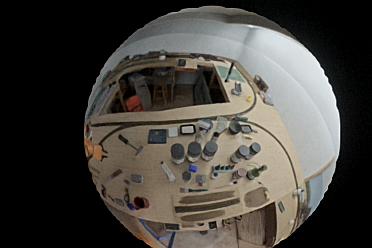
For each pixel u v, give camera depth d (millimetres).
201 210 571
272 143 1047
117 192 454
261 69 1640
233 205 631
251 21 533
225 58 2370
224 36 1898
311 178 763
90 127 572
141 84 1657
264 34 1230
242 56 2196
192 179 694
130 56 1668
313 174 730
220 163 806
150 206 507
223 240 1103
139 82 1580
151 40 1550
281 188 773
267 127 1166
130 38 1010
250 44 1799
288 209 644
